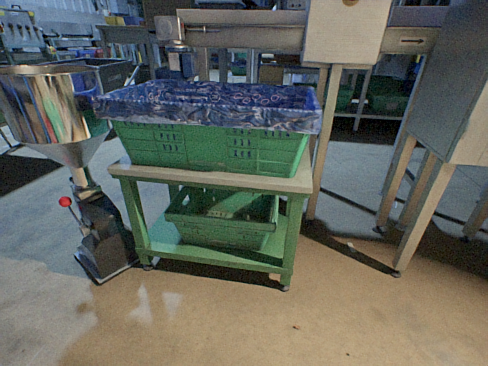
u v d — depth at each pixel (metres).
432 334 0.849
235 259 0.952
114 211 0.942
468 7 0.750
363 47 0.892
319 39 0.901
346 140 2.484
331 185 1.706
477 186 1.740
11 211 1.383
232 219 0.889
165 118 0.680
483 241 1.255
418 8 1.146
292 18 0.965
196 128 0.707
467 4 0.756
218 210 1.194
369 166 1.979
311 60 0.937
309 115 0.619
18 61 3.602
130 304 0.920
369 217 1.403
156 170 0.787
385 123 3.034
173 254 0.974
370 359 0.778
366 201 1.543
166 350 0.788
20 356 0.767
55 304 0.914
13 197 1.500
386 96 2.552
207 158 0.767
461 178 1.838
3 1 4.133
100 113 0.705
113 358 0.766
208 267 1.076
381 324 0.875
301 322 0.875
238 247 0.996
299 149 0.697
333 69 0.953
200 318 0.880
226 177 0.758
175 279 1.019
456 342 0.829
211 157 0.762
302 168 0.822
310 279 1.033
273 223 0.876
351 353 0.791
